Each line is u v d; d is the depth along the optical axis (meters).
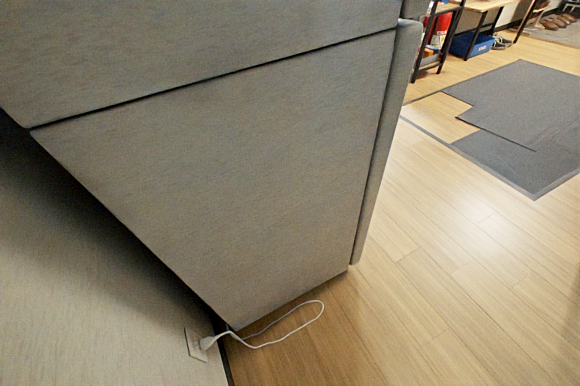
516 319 0.893
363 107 0.457
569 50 2.308
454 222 1.180
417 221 1.199
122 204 0.359
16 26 0.207
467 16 2.405
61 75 0.240
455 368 0.813
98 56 0.243
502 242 1.093
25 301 0.252
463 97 1.899
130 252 0.522
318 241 0.732
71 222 0.376
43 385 0.234
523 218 1.165
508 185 1.303
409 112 1.830
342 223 0.728
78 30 0.226
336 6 0.317
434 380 0.797
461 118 1.712
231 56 0.298
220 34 0.278
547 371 0.790
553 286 0.957
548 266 1.009
